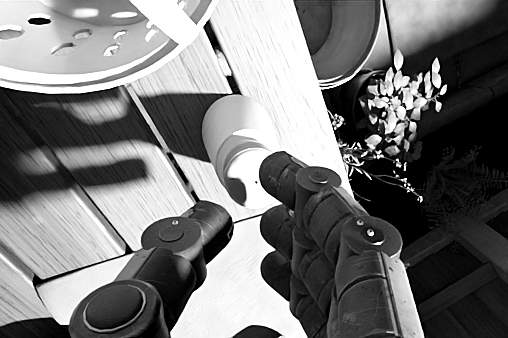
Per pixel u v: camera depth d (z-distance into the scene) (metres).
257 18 0.270
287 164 0.159
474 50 1.158
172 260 0.143
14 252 0.279
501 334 0.968
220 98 0.282
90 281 0.307
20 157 0.253
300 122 0.318
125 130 0.270
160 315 0.124
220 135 0.232
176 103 0.275
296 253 0.168
